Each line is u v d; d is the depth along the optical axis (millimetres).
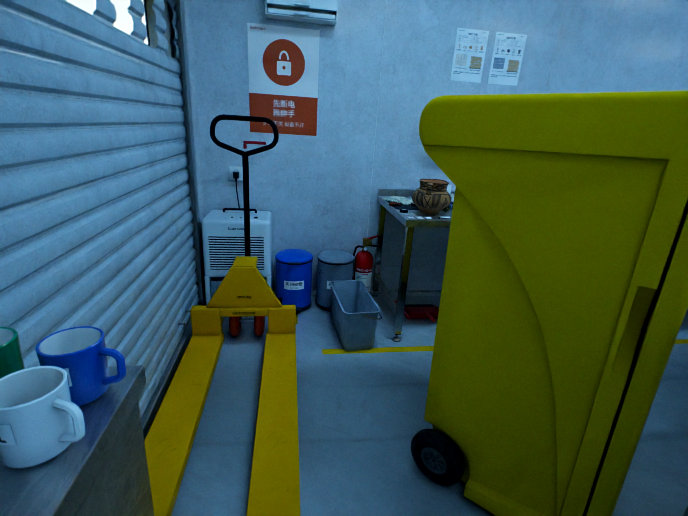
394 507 1285
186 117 2068
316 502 1284
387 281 2908
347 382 1885
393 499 1312
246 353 2066
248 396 1748
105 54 1167
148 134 1519
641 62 2619
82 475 459
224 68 2274
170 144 1829
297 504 1185
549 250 980
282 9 2119
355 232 2737
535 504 1185
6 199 762
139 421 659
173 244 1876
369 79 2407
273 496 1205
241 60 2272
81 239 1036
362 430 1596
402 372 1990
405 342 2270
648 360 887
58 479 442
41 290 870
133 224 1381
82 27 1037
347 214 2683
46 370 489
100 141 1133
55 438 461
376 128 2515
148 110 1523
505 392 1163
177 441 1383
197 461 1408
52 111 905
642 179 832
